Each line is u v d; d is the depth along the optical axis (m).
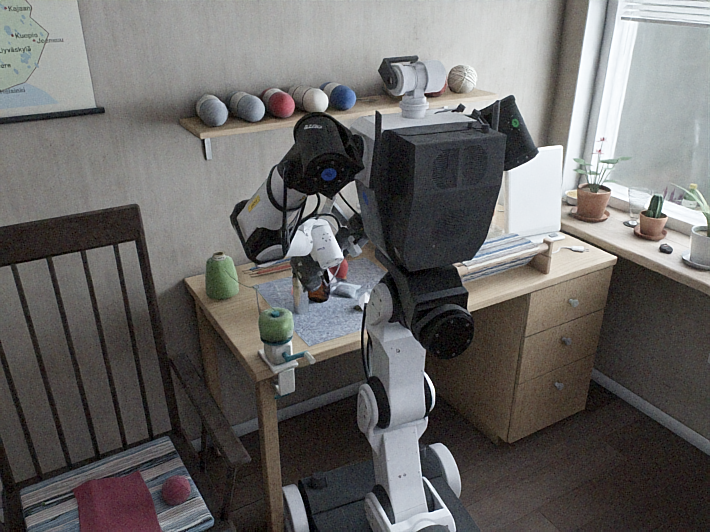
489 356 2.371
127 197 1.926
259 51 1.961
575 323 2.301
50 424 2.083
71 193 1.839
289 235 1.504
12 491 1.675
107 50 1.743
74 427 2.131
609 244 2.336
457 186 1.225
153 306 1.782
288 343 1.636
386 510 1.756
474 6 2.302
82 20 1.685
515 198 2.329
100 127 1.810
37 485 1.656
